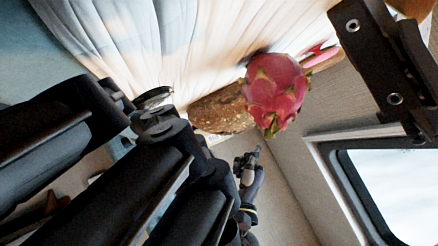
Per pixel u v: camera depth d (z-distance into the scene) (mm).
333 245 1458
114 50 130
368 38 207
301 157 1297
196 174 60
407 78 198
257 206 1622
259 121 242
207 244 56
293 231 1637
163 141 54
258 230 1598
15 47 103
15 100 148
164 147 54
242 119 384
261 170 516
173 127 59
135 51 142
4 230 1428
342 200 1082
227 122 385
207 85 324
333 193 1083
